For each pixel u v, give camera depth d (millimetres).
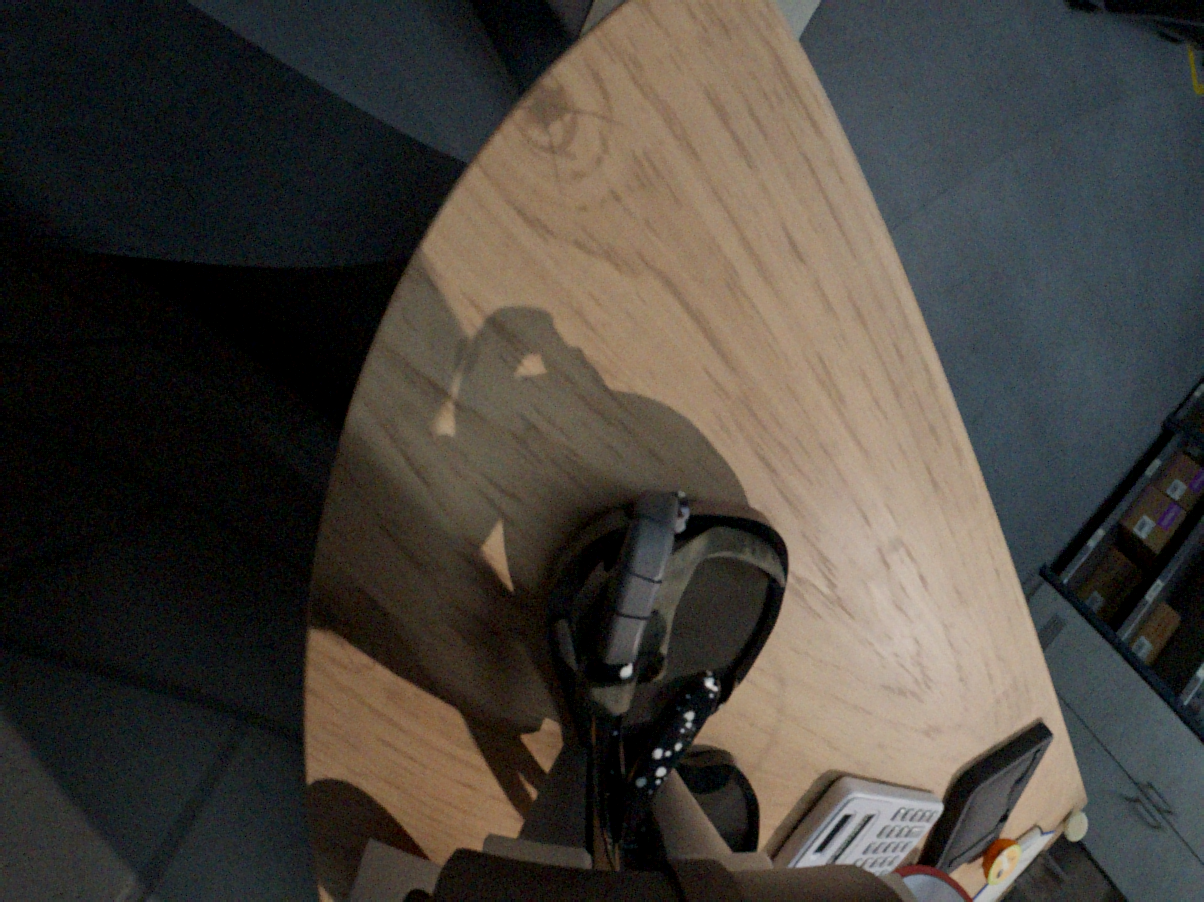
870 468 112
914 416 112
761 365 78
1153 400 1999
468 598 52
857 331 88
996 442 1464
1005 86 697
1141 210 1198
